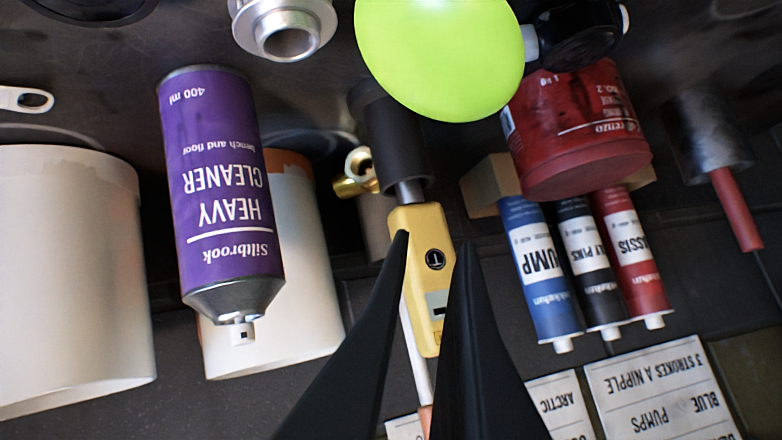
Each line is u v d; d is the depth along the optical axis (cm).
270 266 35.2
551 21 37.7
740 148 61.5
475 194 73.5
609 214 77.4
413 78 26.0
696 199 96.4
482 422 9.9
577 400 77.7
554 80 49.4
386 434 67.4
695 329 90.7
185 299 34.6
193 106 36.7
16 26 31.2
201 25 34.2
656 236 95.1
